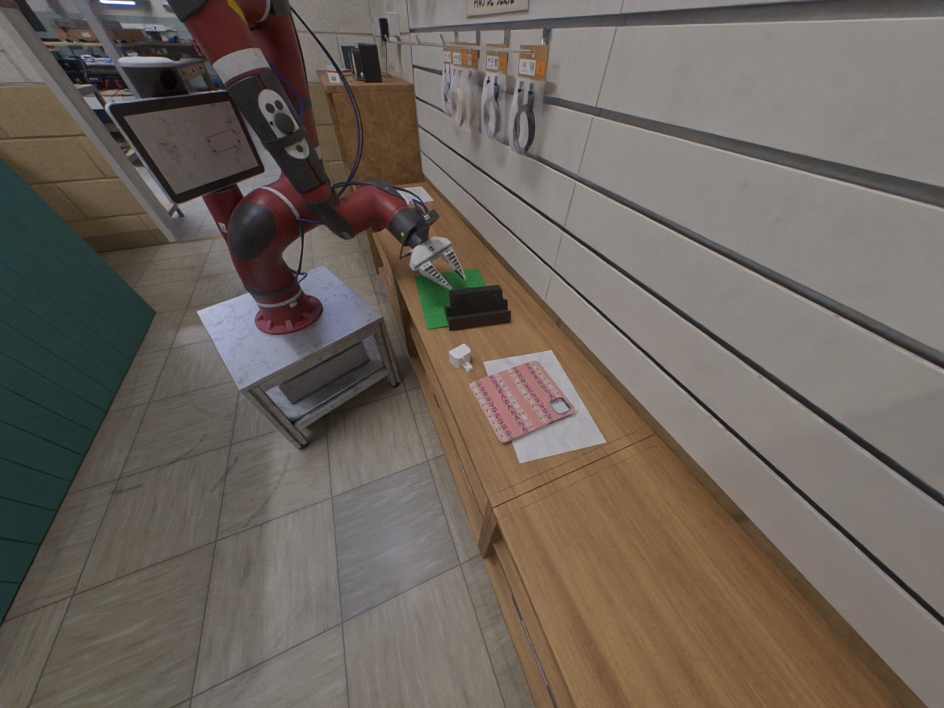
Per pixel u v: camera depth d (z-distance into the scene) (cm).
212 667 69.3
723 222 35.7
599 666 35.2
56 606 76.0
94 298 123.0
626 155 45.1
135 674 68.2
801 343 32.1
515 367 65.8
